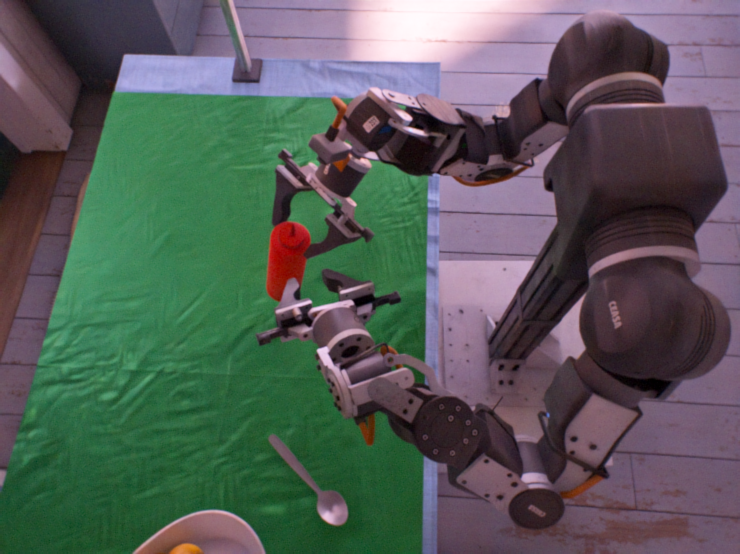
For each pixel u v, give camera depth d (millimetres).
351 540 902
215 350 1027
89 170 2036
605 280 541
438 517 1566
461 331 1264
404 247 1092
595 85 612
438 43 2203
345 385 560
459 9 2264
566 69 648
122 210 1144
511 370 1219
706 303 517
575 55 639
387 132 727
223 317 1050
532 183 1953
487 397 1207
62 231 1945
